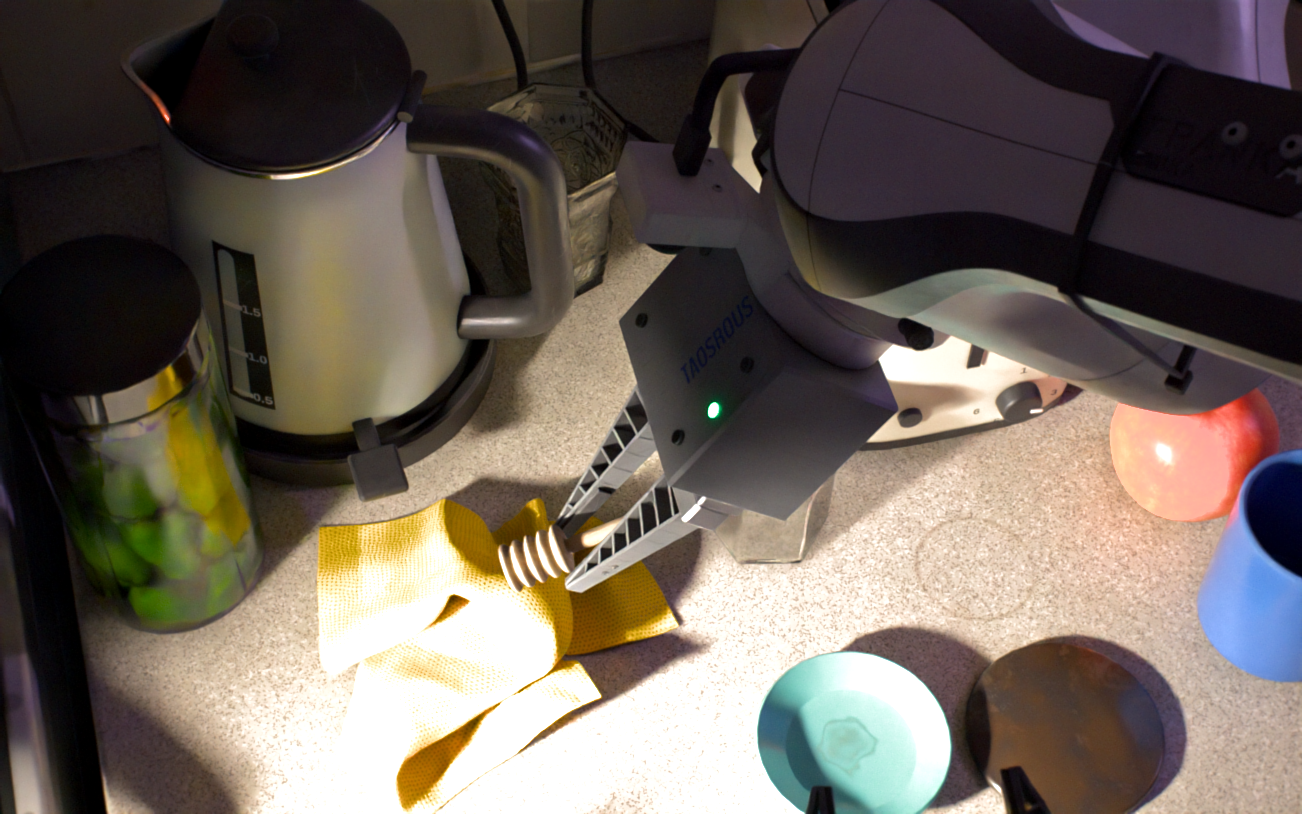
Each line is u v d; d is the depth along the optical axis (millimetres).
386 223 947
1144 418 1011
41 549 1142
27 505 1126
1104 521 1051
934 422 1054
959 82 503
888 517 1049
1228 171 447
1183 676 998
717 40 1086
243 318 973
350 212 927
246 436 1052
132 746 960
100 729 966
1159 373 575
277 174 899
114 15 1108
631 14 1228
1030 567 1033
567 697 948
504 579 957
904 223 511
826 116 527
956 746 972
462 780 952
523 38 1218
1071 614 1017
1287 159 439
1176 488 1006
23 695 972
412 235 969
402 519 1036
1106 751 963
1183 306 451
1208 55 584
